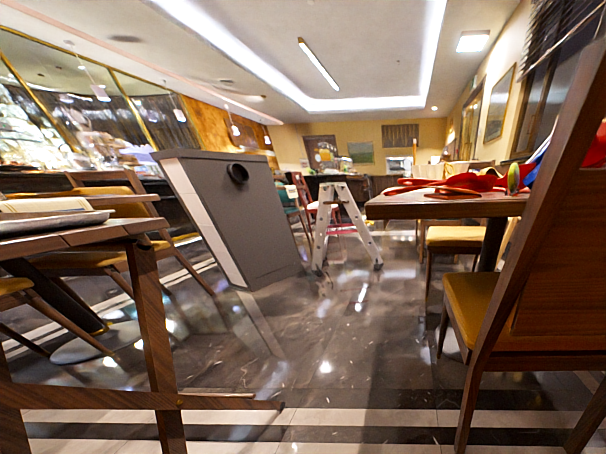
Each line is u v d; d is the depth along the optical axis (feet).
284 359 3.529
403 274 6.545
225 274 5.914
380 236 11.019
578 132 0.631
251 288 5.681
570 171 0.702
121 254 3.805
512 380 3.049
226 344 3.898
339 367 3.346
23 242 0.891
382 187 25.197
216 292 5.790
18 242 0.880
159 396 1.387
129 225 1.229
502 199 1.234
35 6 7.067
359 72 13.782
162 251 4.459
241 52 11.318
